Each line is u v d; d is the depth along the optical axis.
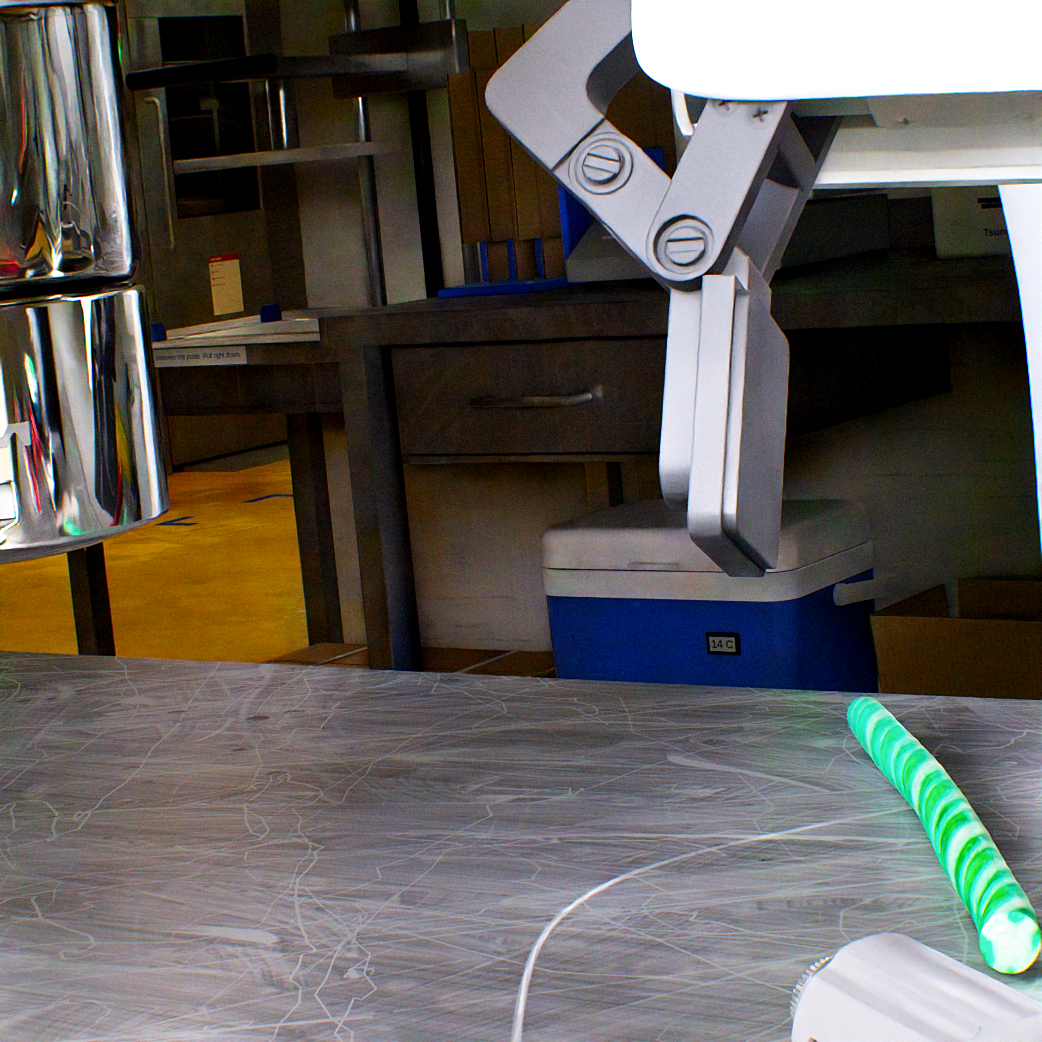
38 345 0.379
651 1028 0.306
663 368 2.969
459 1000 0.323
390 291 4.155
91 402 0.385
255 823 0.421
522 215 3.336
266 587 6.712
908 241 3.559
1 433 0.378
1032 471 3.584
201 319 9.574
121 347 0.391
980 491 3.633
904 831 0.381
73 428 0.383
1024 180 0.417
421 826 0.410
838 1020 0.255
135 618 6.419
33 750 0.491
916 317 2.766
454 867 0.384
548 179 3.385
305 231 4.232
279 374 3.609
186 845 0.411
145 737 0.493
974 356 3.604
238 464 9.520
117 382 0.390
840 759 0.427
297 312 4.104
